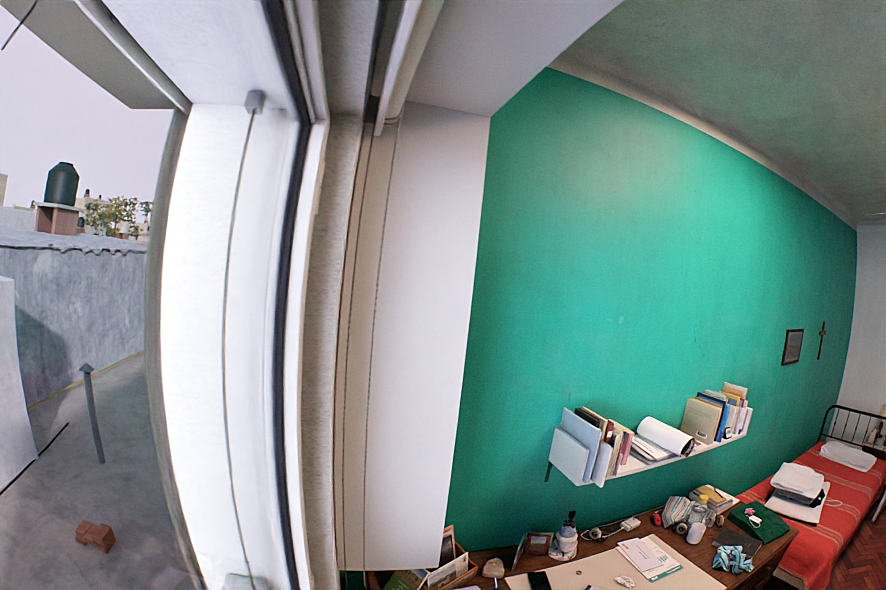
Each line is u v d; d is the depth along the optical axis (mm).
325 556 550
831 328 2286
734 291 1723
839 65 816
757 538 1075
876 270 2275
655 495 1607
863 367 2276
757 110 1447
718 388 1710
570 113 1410
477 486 1318
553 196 1386
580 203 1420
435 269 799
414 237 786
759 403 1875
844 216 2393
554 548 1293
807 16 690
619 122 1480
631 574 1069
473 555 1260
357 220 754
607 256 1458
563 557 1230
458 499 1298
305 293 516
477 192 823
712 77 1318
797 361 2011
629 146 1494
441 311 803
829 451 1946
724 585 848
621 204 1478
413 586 962
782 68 1039
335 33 327
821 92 1049
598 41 1303
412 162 783
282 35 250
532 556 1258
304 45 287
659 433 1375
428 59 591
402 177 778
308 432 550
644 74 1469
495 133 1321
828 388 2364
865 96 878
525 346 1361
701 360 1650
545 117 1378
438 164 798
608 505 1511
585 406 1443
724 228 1689
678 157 1584
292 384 471
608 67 1456
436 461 803
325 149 556
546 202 1378
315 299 555
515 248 1345
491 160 1317
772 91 1232
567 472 1257
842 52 739
